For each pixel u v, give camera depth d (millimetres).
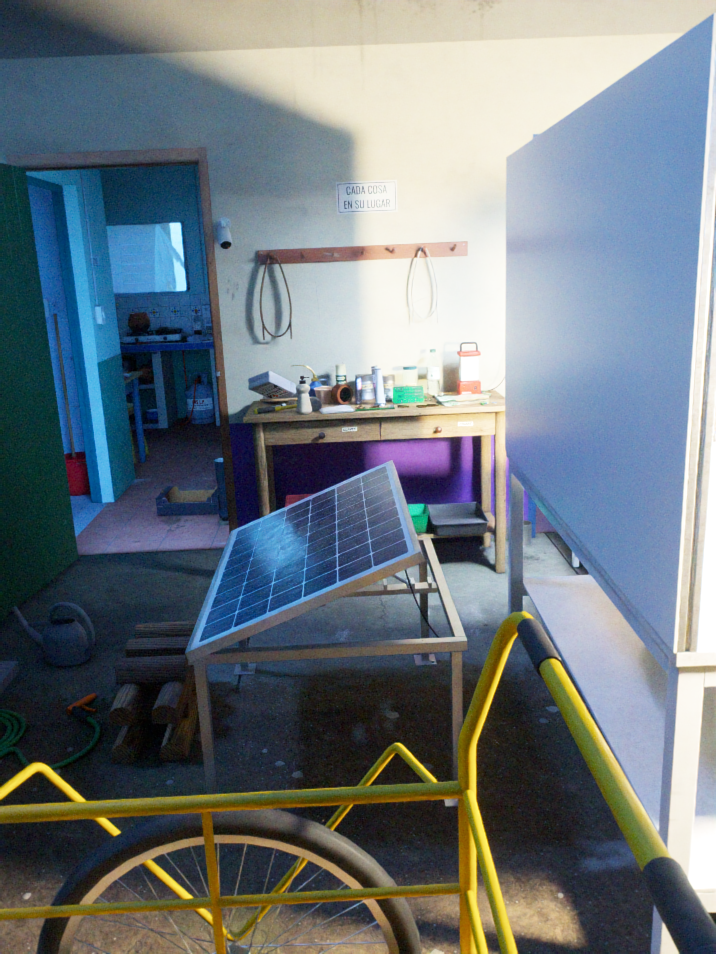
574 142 2023
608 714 2294
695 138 1322
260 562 2560
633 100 1598
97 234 5432
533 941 1834
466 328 4169
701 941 562
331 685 2989
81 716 2811
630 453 1704
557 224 2222
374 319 4143
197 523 4983
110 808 1213
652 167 1514
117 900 2007
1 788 1281
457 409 3736
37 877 2096
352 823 2247
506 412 3101
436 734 2652
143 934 1900
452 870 2058
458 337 4179
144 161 3921
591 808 2266
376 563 2117
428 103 3893
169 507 5148
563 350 2215
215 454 6834
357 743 2622
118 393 5755
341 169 3957
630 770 2042
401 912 1346
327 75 3849
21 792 2446
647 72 1519
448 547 4377
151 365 8275
